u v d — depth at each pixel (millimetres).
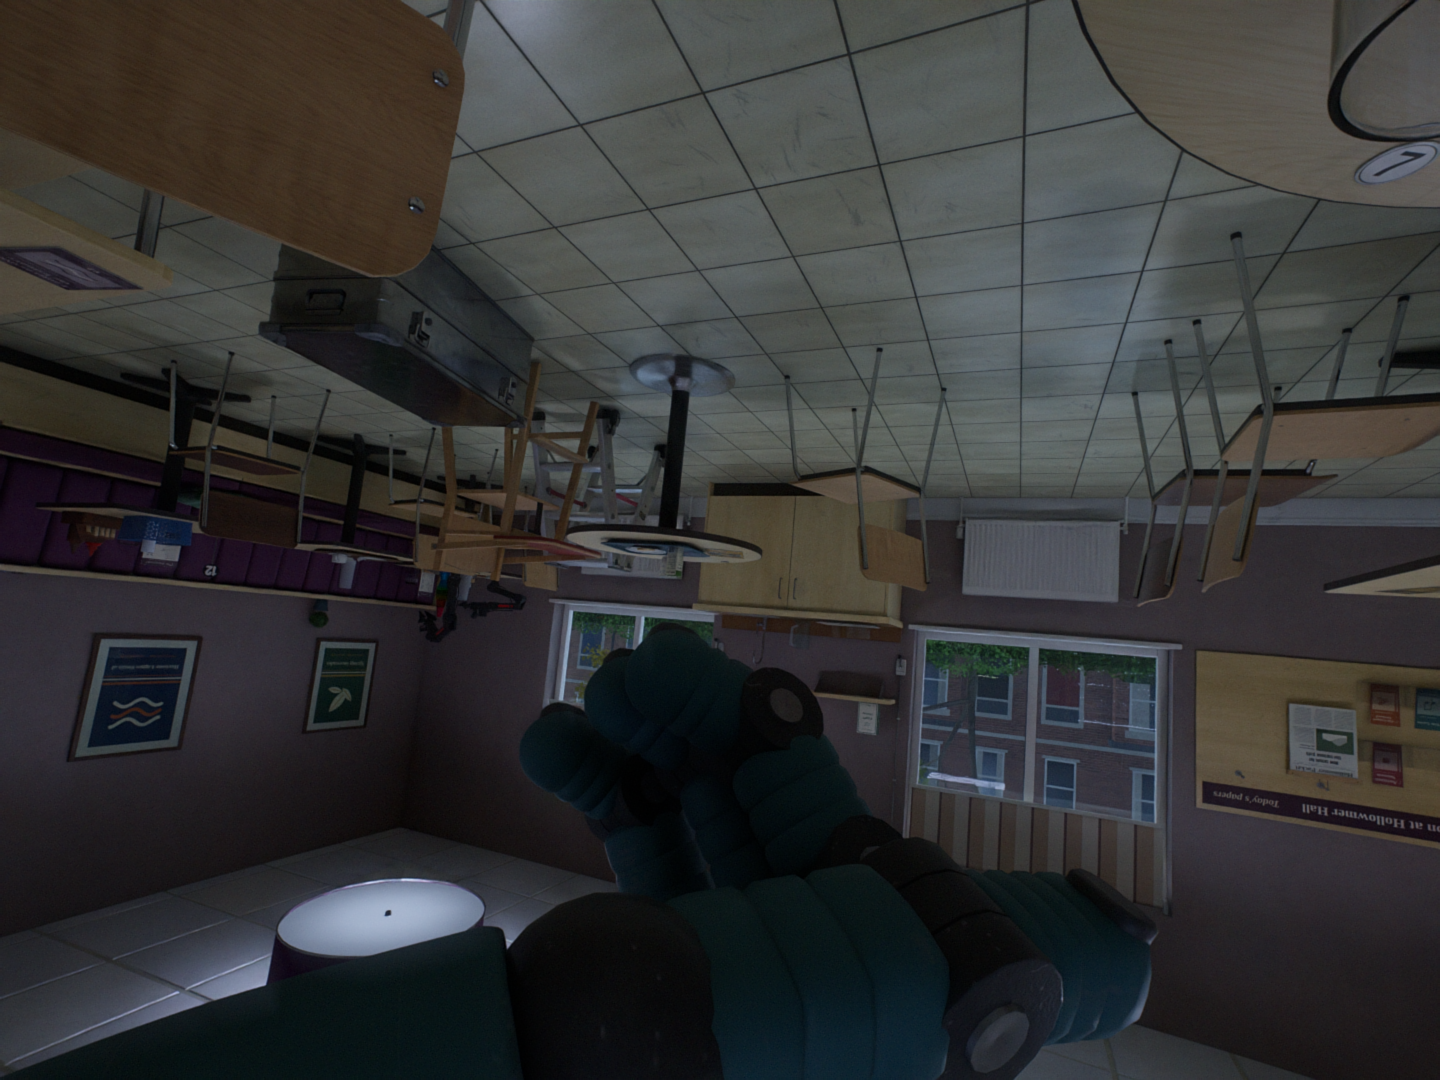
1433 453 3004
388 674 5914
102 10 425
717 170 1590
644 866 98
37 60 410
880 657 4659
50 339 3153
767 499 4582
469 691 6001
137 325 2876
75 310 2789
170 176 451
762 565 4529
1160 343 2219
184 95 451
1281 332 2092
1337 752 3608
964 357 2453
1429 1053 3398
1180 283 1876
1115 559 4105
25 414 3339
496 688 5891
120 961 3603
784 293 2122
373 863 5154
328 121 499
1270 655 3824
